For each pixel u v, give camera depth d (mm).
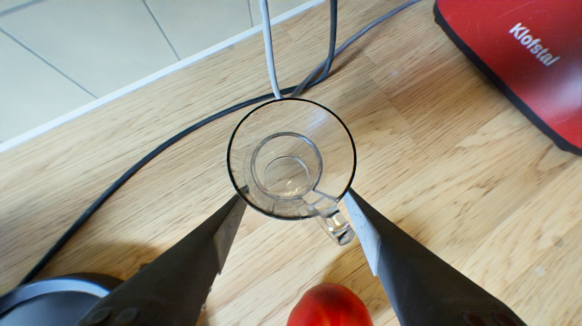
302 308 154
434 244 208
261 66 268
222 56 272
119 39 208
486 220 216
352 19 294
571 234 213
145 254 202
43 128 236
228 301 192
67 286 177
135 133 239
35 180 222
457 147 239
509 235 212
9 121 214
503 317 51
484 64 254
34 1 159
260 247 205
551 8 191
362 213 111
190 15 226
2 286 193
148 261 201
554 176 230
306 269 200
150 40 224
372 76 266
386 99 256
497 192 224
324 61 260
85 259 200
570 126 216
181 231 209
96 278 182
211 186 222
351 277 199
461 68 271
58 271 197
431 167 232
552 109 220
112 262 200
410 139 241
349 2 303
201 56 269
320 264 202
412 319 65
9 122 215
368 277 199
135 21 203
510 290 197
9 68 182
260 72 266
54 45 185
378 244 90
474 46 255
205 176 225
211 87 258
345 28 289
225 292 194
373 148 237
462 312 53
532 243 210
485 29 239
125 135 238
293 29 287
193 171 227
